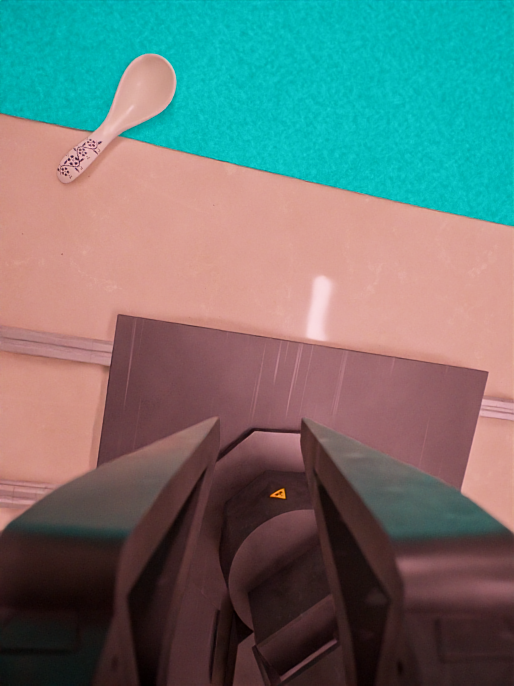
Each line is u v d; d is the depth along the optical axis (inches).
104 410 17.08
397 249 18.94
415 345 19.64
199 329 17.17
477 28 18.03
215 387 17.56
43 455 17.99
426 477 3.61
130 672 2.89
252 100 17.18
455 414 19.21
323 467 4.44
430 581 2.57
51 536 2.69
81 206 16.95
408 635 2.48
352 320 19.07
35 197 16.68
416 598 2.56
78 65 16.16
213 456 5.31
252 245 18.05
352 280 18.84
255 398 17.85
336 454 4.20
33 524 2.77
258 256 18.15
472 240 19.36
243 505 16.84
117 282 17.50
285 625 13.25
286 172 17.72
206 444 4.86
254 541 15.16
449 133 18.45
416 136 18.27
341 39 17.34
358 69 17.58
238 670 16.99
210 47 16.71
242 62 16.94
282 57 17.12
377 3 17.35
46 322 17.33
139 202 17.22
